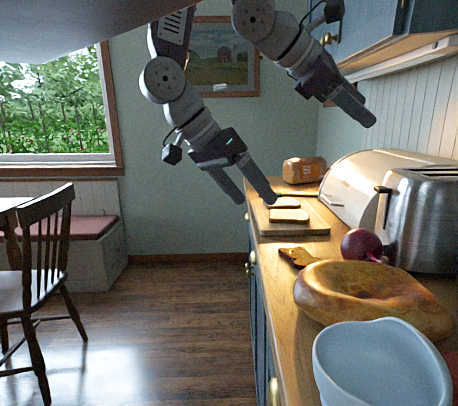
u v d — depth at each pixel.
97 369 1.621
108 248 2.369
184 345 1.772
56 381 1.566
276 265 0.672
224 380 1.536
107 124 2.577
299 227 0.846
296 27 0.485
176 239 2.715
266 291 0.574
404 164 0.837
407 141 1.205
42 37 0.287
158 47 0.483
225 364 1.633
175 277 2.515
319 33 1.273
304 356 0.420
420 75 1.124
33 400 1.485
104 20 0.231
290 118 2.463
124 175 2.557
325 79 0.506
